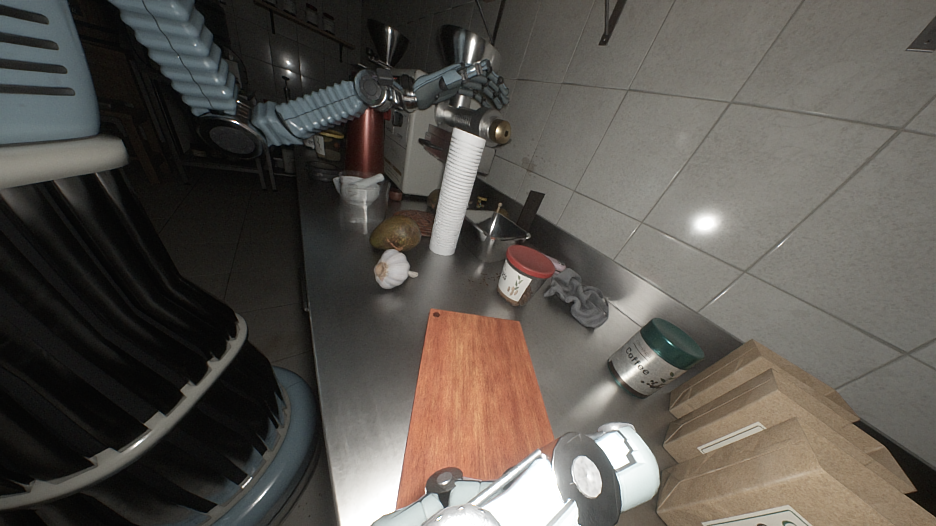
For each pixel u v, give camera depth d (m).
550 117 0.618
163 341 0.257
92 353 0.201
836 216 0.288
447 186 0.377
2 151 0.137
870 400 0.279
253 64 1.723
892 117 0.244
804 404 0.193
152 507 0.268
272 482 0.443
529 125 0.677
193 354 0.287
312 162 0.558
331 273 0.306
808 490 0.121
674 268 0.443
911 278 0.248
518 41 0.667
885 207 0.257
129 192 0.216
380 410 0.190
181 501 0.313
